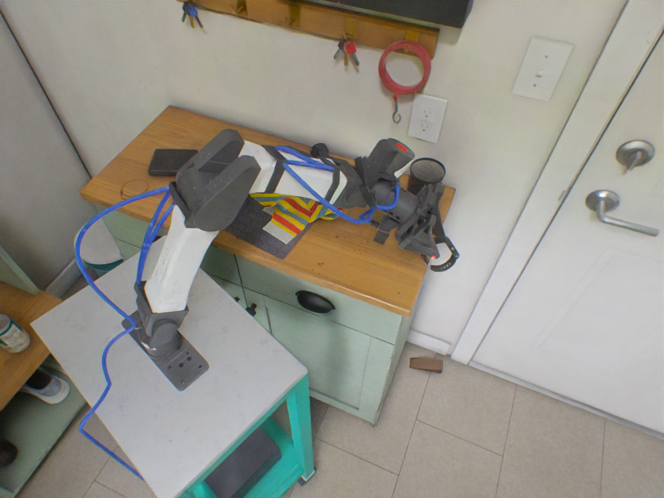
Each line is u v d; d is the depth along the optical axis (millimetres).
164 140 1316
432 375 1805
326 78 1136
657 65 841
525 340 1590
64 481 1586
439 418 1707
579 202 1109
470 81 996
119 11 1245
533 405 1737
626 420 1701
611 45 830
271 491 1365
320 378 1527
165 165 1229
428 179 1181
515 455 1633
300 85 1182
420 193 888
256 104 1290
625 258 1172
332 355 1356
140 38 1285
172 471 790
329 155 1280
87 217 2023
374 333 1142
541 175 1076
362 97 1134
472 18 903
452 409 1727
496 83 977
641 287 1218
